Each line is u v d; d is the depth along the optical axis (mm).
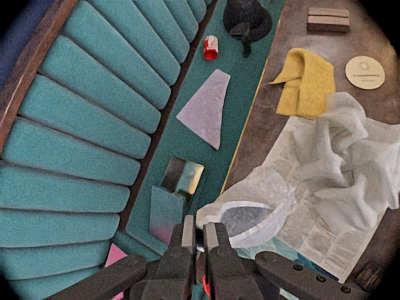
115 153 804
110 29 609
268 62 525
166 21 804
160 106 945
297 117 458
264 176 425
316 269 365
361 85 409
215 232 102
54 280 665
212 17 1038
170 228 760
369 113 394
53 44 488
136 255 82
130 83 765
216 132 833
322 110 435
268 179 422
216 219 108
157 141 996
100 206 778
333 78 442
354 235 353
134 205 927
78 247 740
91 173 706
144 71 786
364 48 426
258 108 504
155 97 888
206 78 942
